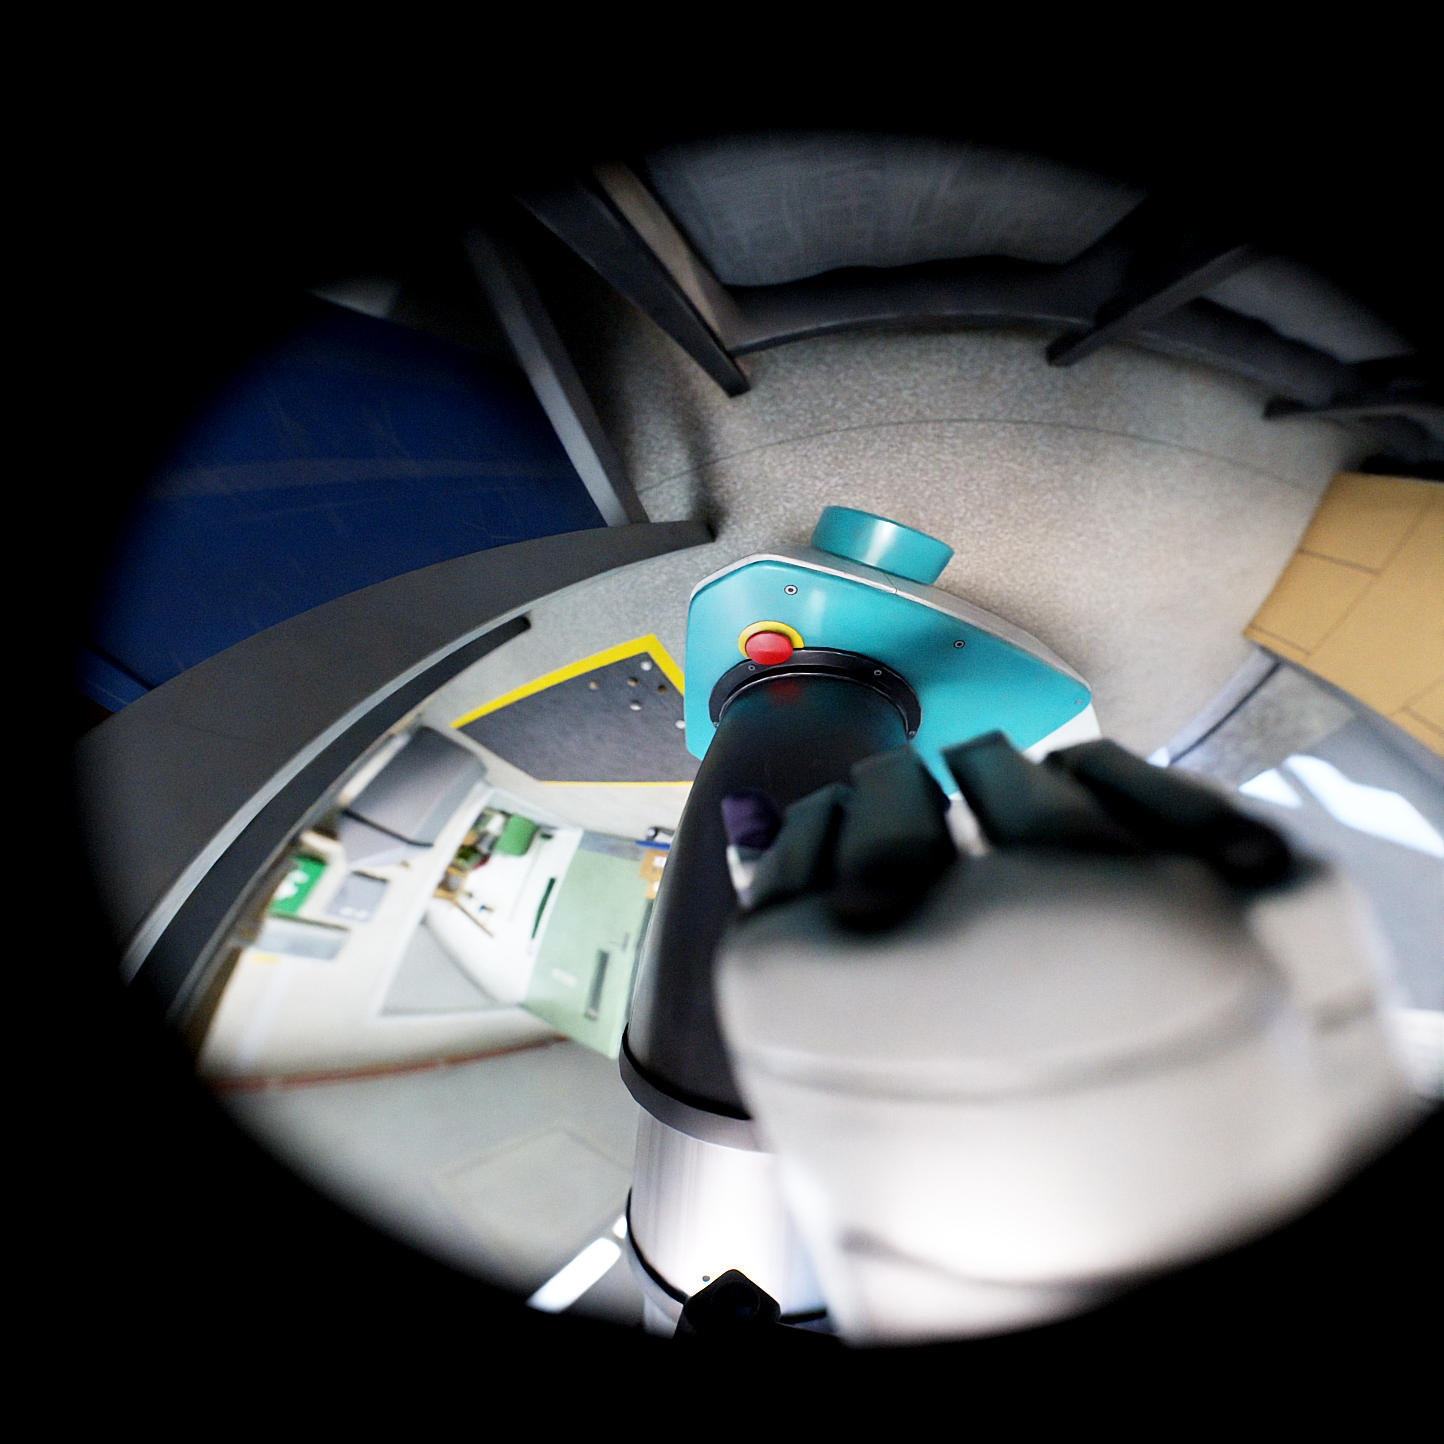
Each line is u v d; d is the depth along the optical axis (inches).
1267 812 11.92
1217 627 10.54
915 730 10.50
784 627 7.22
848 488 8.88
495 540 3.96
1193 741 22.89
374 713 5.05
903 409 5.34
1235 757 16.76
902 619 6.92
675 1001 2.29
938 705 9.66
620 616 14.65
